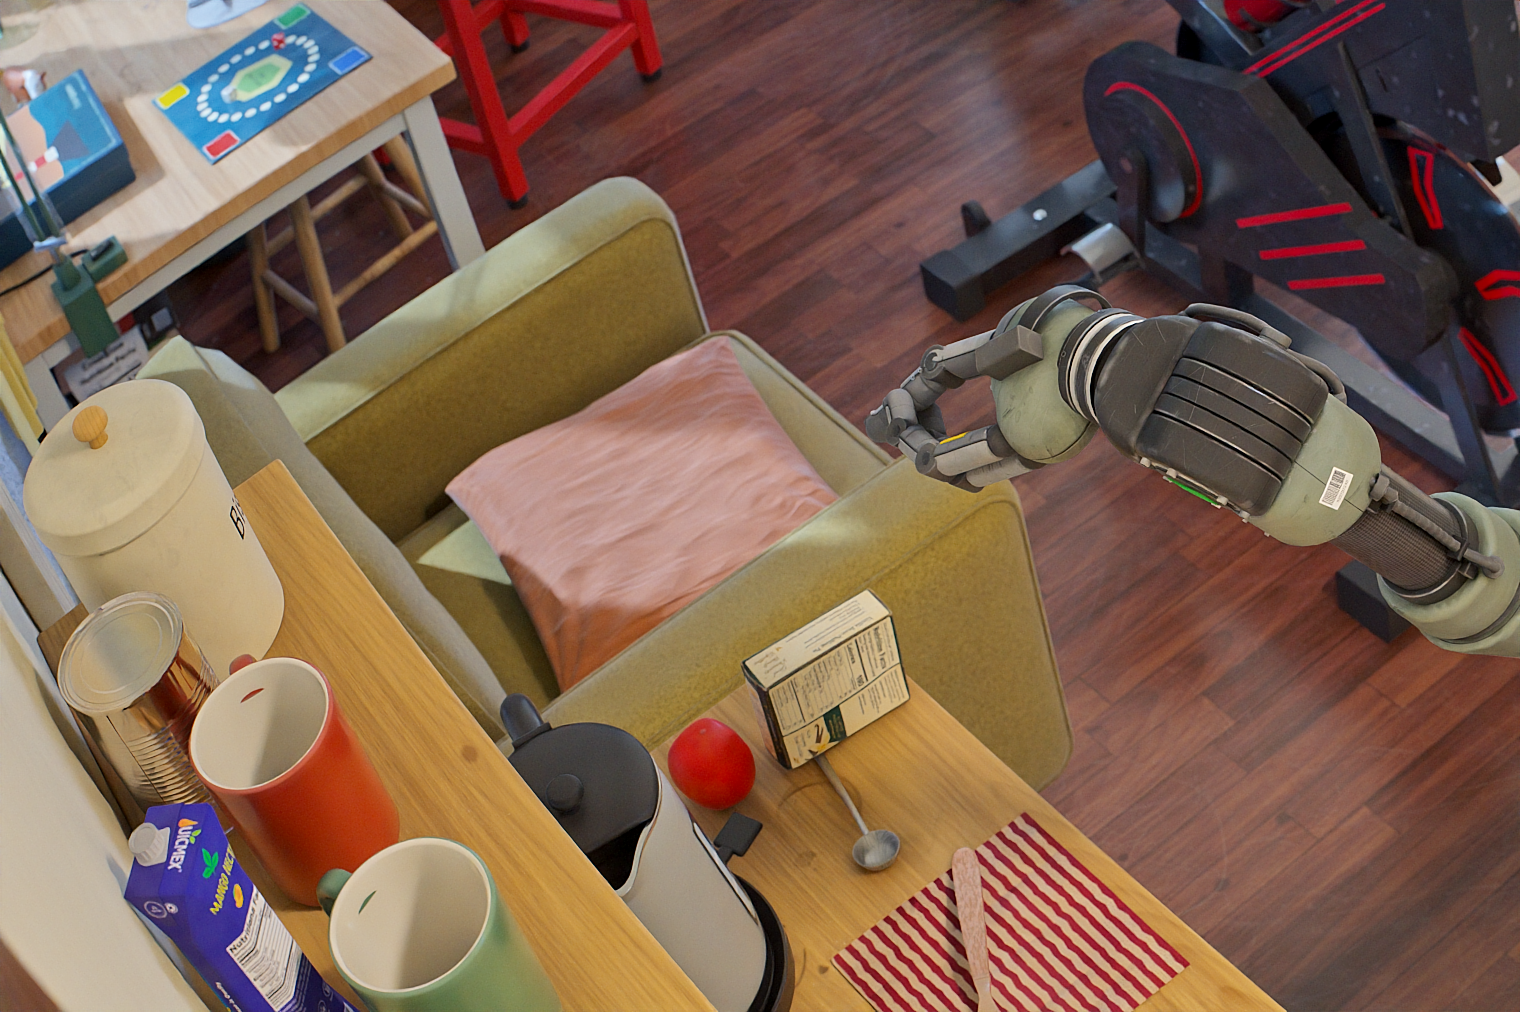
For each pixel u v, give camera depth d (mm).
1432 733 2609
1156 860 2504
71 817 728
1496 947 2408
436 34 3802
